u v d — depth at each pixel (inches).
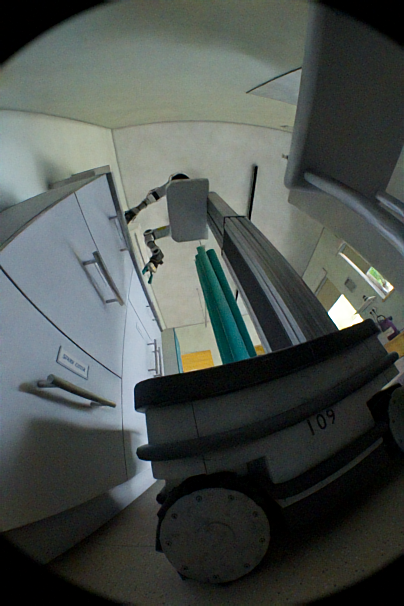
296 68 11.88
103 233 16.62
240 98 30.04
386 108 4.69
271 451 5.48
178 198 36.10
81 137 34.25
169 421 6.28
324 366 8.00
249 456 5.39
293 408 6.40
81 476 5.62
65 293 9.41
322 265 152.71
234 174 93.20
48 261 7.84
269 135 76.36
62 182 25.66
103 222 16.66
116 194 19.31
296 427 6.09
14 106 8.74
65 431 6.21
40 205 9.00
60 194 10.69
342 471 4.47
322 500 3.86
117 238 21.27
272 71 14.24
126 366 17.91
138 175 80.78
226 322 53.77
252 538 3.05
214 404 6.87
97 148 46.72
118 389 14.39
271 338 18.65
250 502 4.08
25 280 5.95
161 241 118.04
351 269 119.32
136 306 27.04
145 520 6.93
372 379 6.98
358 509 3.47
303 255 162.26
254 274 20.68
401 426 5.12
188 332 200.54
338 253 129.77
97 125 42.85
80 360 9.80
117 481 8.32
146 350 28.08
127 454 11.47
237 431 5.70
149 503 9.99
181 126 66.19
